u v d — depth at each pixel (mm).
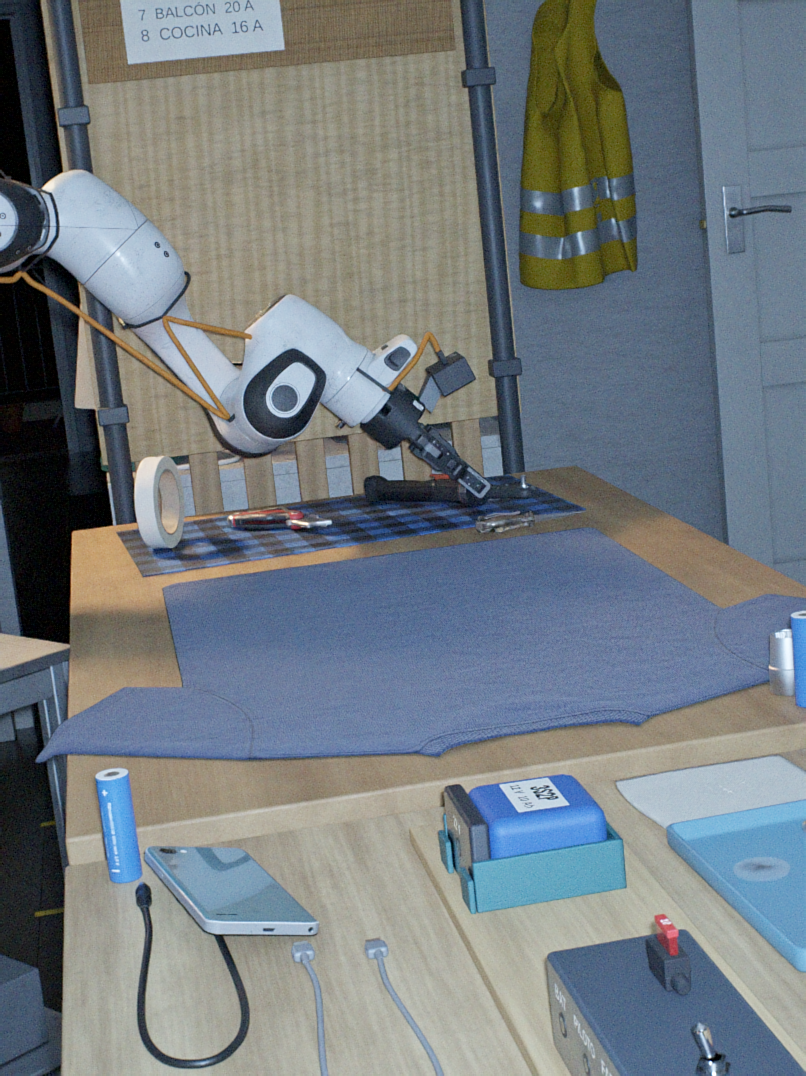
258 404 2119
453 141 2473
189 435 2481
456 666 1541
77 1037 935
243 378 2146
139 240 2078
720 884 1021
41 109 8452
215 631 1749
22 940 2974
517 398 2527
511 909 1011
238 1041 904
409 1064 871
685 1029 749
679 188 4249
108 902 1112
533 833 1014
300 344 2151
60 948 2926
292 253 2461
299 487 2534
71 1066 904
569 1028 806
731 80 3962
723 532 4189
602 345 4285
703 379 4345
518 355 4253
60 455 8721
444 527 2152
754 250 4055
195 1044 914
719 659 1481
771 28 3967
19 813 3604
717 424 4129
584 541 1982
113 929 1070
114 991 985
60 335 8654
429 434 2215
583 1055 783
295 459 2545
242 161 2427
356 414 2187
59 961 2876
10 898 3161
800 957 920
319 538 2163
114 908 1101
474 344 2529
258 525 2248
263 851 1171
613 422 4324
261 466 2507
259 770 1334
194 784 1318
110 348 2412
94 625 1845
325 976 977
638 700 1393
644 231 4253
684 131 4227
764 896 1014
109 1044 923
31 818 3567
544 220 4110
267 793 1282
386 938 1018
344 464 2550
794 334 4104
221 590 1925
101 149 2392
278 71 2414
